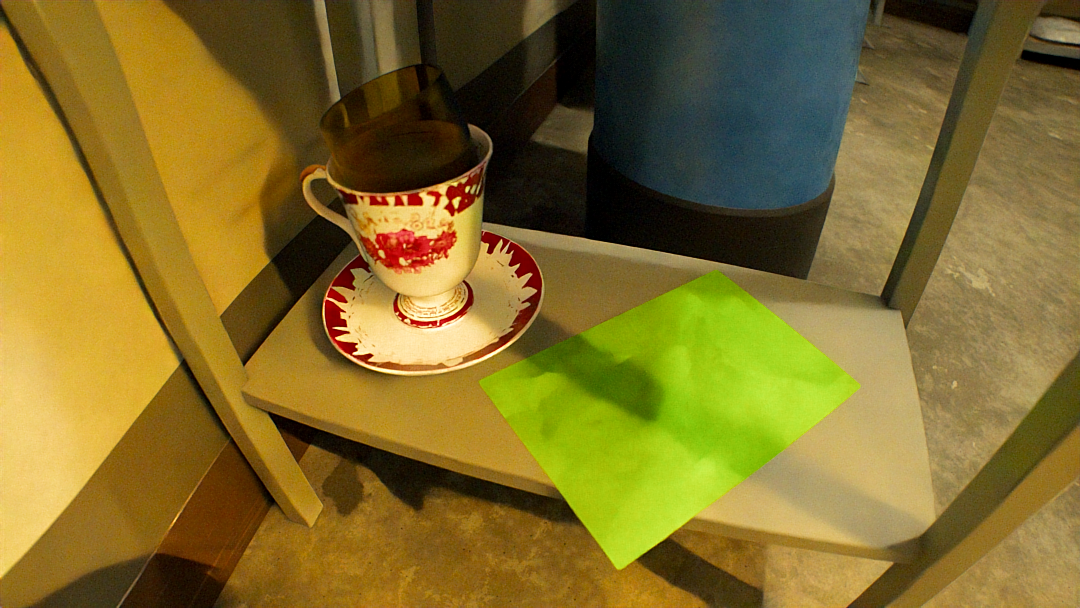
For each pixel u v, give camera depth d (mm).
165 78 283
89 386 273
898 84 1421
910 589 265
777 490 299
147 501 327
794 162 534
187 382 360
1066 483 179
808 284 431
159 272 268
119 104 214
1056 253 791
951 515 240
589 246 466
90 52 192
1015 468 193
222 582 411
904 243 390
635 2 480
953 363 600
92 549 280
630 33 506
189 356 319
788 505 291
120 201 237
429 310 384
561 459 317
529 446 324
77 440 267
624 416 339
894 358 370
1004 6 245
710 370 365
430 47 482
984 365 596
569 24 1108
